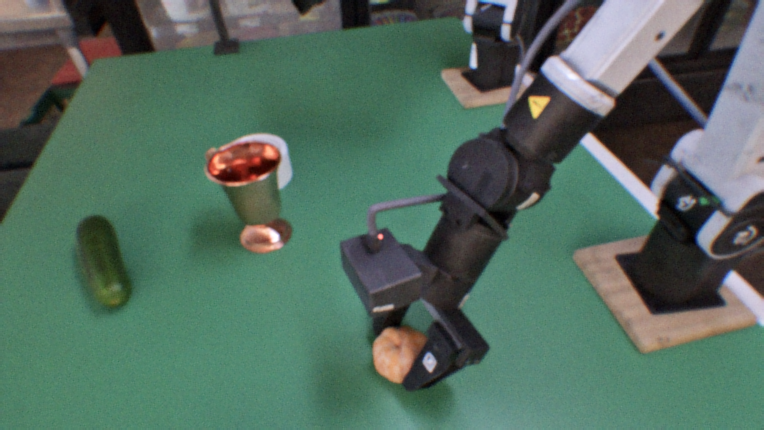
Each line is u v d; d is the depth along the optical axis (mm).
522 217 643
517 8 786
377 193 691
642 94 2187
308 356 493
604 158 744
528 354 487
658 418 434
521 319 519
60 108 1909
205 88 961
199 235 636
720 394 449
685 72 2128
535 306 532
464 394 457
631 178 704
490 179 339
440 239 387
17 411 458
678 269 473
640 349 482
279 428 438
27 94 2865
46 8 1312
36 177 747
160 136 828
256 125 846
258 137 726
